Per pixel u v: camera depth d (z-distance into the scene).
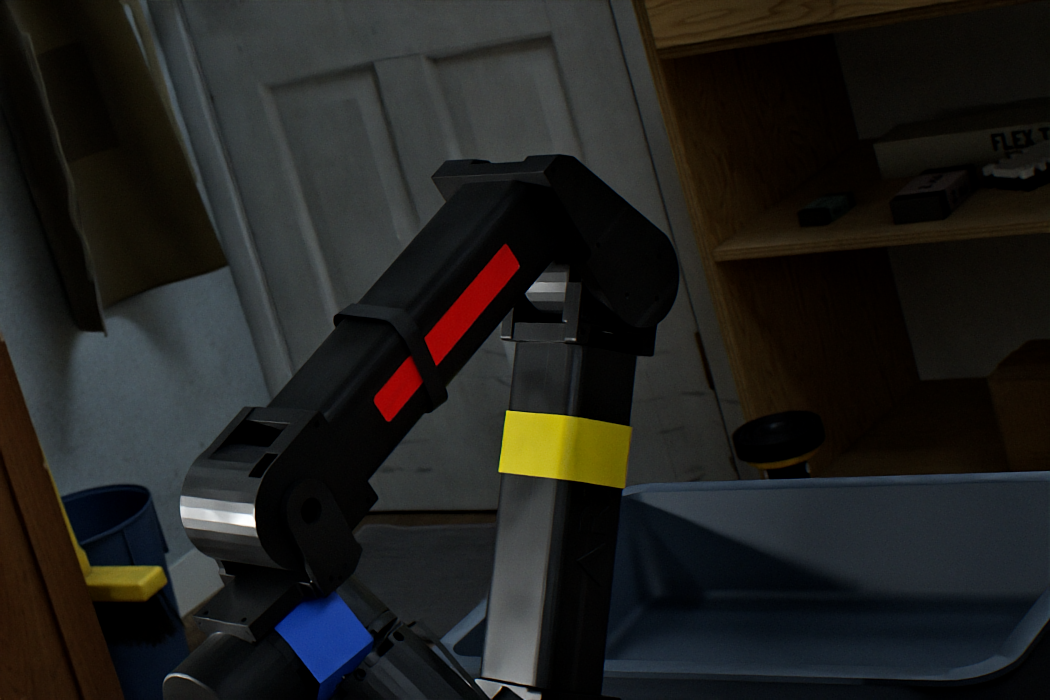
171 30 4.206
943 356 3.778
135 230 4.082
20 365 3.953
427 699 1.248
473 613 1.653
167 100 3.989
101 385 4.079
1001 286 3.678
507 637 1.367
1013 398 3.309
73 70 4.030
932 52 3.611
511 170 1.337
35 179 3.921
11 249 3.956
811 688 1.441
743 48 3.519
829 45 3.691
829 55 3.689
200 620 1.266
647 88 3.664
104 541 3.705
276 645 1.245
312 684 1.249
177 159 4.014
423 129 3.969
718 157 3.454
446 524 4.195
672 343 3.821
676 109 3.386
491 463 4.134
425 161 3.989
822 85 3.669
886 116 3.691
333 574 1.244
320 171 4.139
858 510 1.664
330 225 4.168
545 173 1.317
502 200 1.328
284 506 1.229
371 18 3.952
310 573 1.239
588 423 1.357
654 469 3.930
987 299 3.699
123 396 4.114
